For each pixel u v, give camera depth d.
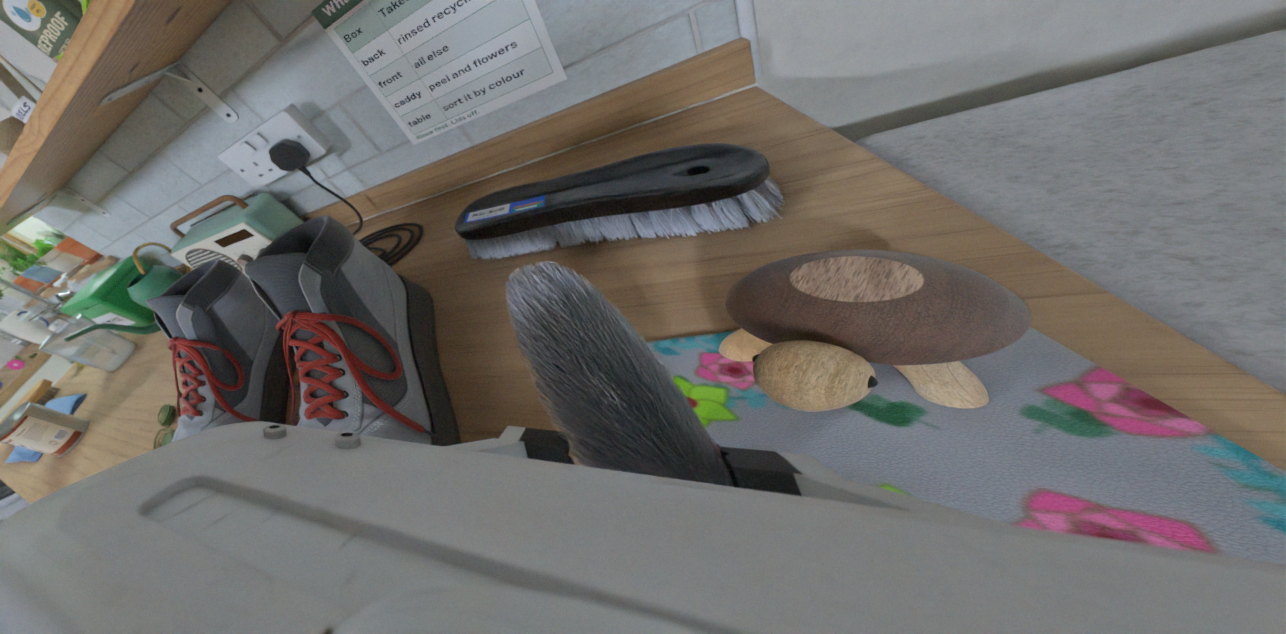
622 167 0.286
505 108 0.426
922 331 0.139
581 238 0.312
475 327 0.319
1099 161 0.209
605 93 0.382
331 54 0.423
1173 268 0.171
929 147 0.263
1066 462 0.127
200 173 0.643
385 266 0.342
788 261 0.176
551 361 0.119
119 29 0.261
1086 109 0.229
